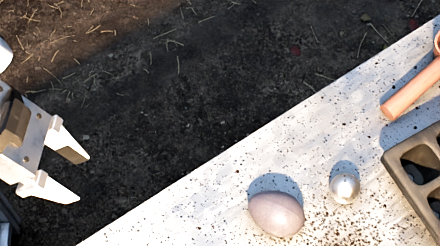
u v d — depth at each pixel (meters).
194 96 2.053
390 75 1.141
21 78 2.045
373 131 1.105
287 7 2.173
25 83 2.040
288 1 2.180
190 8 2.154
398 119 1.115
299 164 1.080
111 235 1.027
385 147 1.097
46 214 1.909
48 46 2.083
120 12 2.137
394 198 1.069
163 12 2.145
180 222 1.039
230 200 1.054
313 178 1.073
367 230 1.049
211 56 2.101
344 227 1.049
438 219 0.998
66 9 2.131
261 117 2.042
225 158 1.077
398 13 2.187
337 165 1.083
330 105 1.117
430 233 1.005
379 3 2.197
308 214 1.053
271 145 1.088
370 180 1.077
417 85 1.099
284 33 2.141
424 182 1.074
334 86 1.129
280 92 2.072
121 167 1.967
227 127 2.025
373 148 1.095
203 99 2.051
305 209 1.056
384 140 1.101
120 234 1.028
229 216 1.046
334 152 1.090
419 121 1.115
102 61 2.075
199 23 2.137
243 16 2.154
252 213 1.013
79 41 2.096
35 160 0.777
